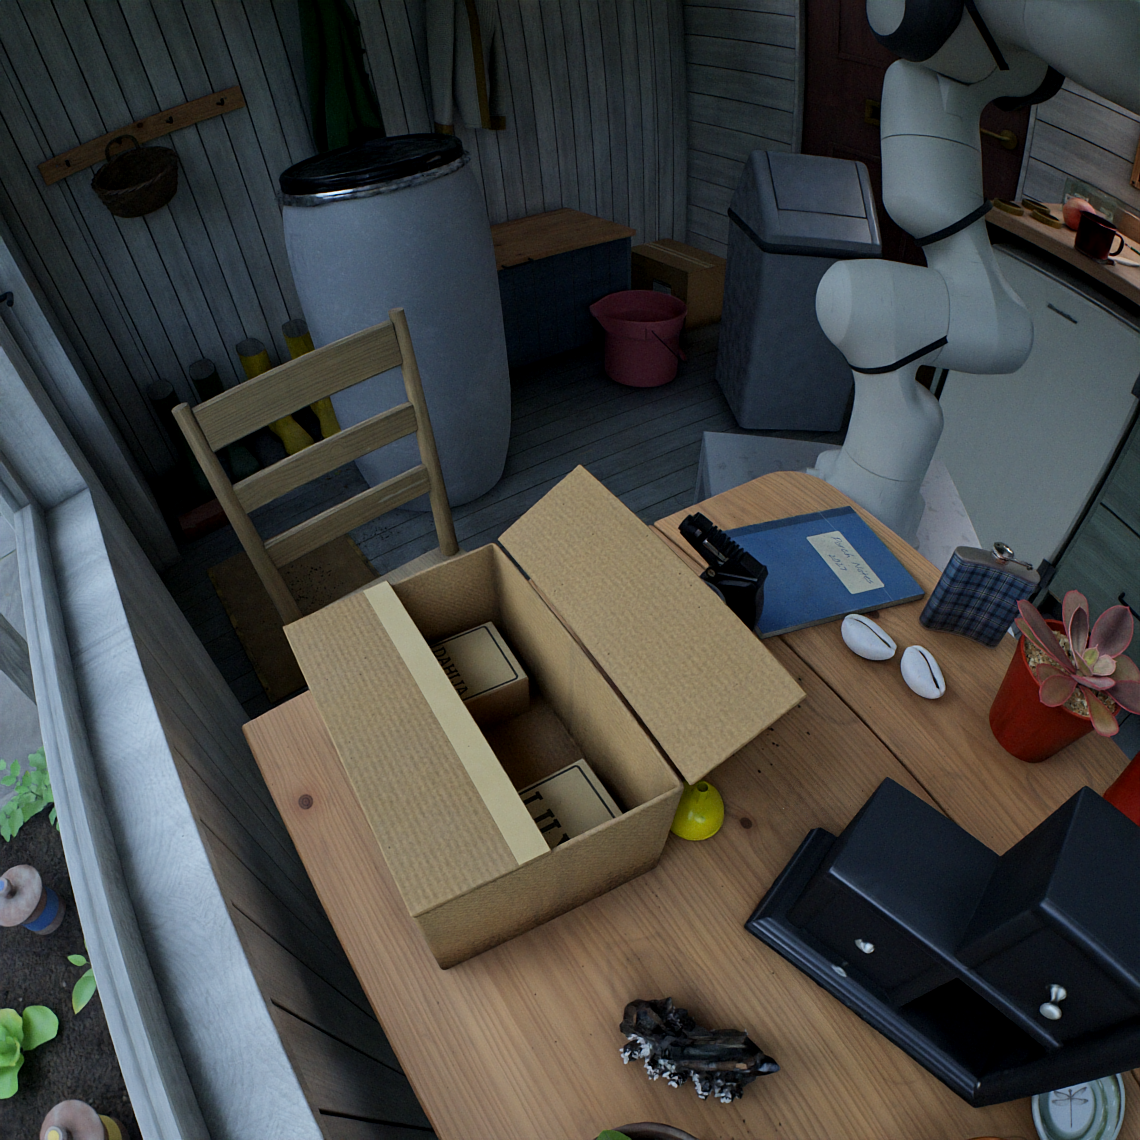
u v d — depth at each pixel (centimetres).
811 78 128.0
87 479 82.3
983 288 43.4
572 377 214.9
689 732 41.8
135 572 86.7
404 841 42.9
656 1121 43.7
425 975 52.2
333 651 51.6
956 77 28.9
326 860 58.6
